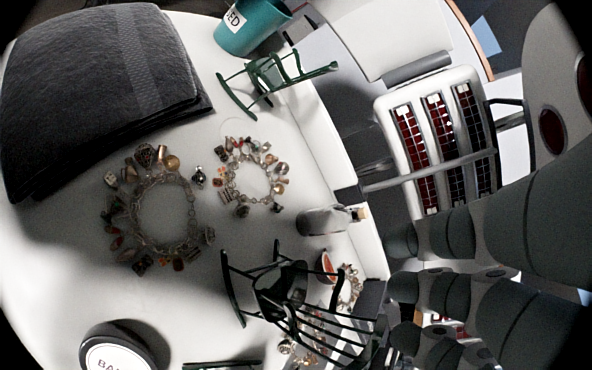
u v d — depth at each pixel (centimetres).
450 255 6.0
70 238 6.0
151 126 13.0
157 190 13.3
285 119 31.2
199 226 15.6
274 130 28.0
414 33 20.1
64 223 5.8
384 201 71.6
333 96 64.8
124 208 10.2
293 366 16.7
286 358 17.1
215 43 22.3
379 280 38.8
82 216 7.4
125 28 8.2
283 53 28.4
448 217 6.4
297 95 31.0
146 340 7.9
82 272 6.1
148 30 10.3
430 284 7.7
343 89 61.6
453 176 26.5
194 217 15.5
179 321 10.9
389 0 16.6
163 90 12.0
